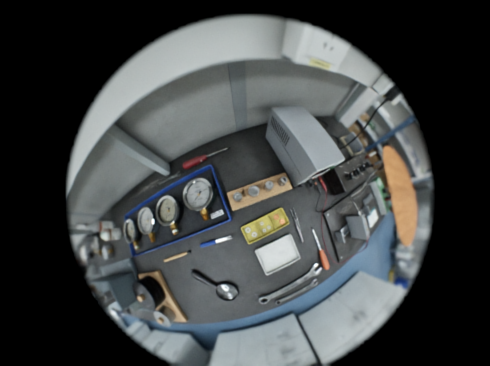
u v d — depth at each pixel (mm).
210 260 299
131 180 311
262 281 285
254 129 399
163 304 230
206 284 279
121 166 224
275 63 156
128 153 170
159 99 146
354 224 268
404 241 356
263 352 403
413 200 440
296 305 916
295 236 315
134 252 275
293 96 291
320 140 218
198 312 248
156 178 356
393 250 862
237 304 264
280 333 592
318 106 364
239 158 369
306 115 238
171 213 292
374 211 315
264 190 316
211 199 289
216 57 50
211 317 245
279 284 281
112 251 259
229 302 265
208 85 178
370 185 352
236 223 324
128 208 328
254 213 330
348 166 288
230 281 284
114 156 175
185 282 277
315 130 225
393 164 521
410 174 592
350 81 196
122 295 143
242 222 325
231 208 333
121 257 274
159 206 289
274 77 203
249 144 381
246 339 606
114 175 224
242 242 312
